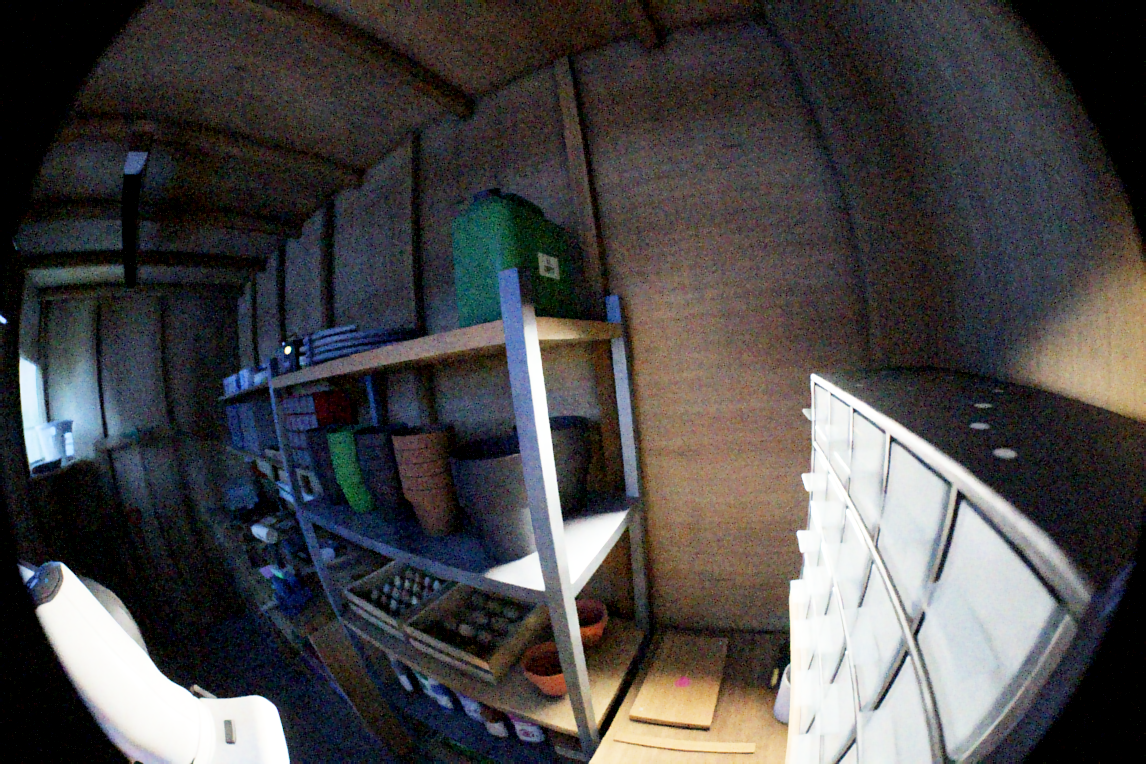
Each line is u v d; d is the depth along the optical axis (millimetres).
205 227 1051
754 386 737
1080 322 66
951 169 193
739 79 619
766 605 769
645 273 802
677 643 760
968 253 214
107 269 746
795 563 731
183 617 1224
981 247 187
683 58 659
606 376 833
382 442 717
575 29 658
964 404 130
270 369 813
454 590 963
